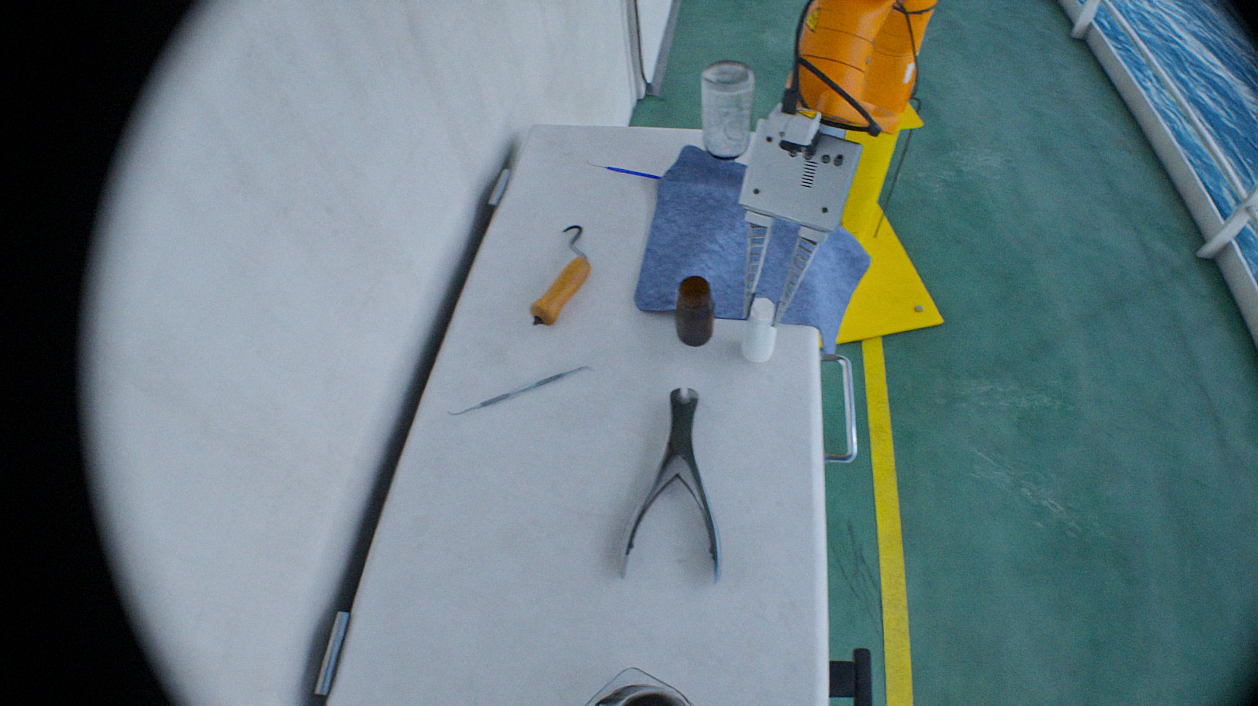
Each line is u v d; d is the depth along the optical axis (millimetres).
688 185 814
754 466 610
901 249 1585
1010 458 1262
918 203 1705
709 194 806
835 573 1129
